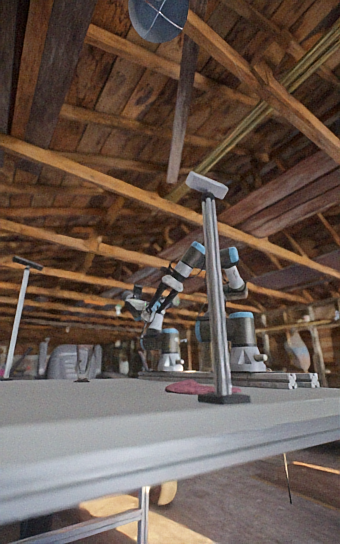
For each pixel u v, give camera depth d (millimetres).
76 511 1776
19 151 1807
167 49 2027
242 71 1308
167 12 1029
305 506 1851
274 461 2857
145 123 2720
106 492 265
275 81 1442
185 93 1534
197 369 8457
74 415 291
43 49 1328
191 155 3574
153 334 1411
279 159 4142
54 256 5500
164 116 2711
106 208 4306
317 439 457
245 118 1736
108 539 1483
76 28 1247
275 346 6346
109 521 1274
